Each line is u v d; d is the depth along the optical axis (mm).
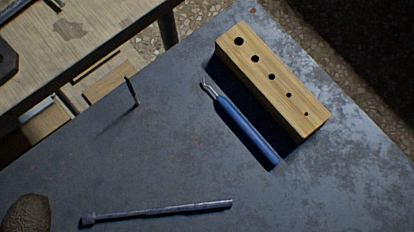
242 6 608
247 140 553
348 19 1563
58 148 551
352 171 541
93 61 613
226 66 582
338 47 1532
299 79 577
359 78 1498
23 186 537
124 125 559
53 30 599
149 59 1521
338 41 1538
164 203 531
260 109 565
